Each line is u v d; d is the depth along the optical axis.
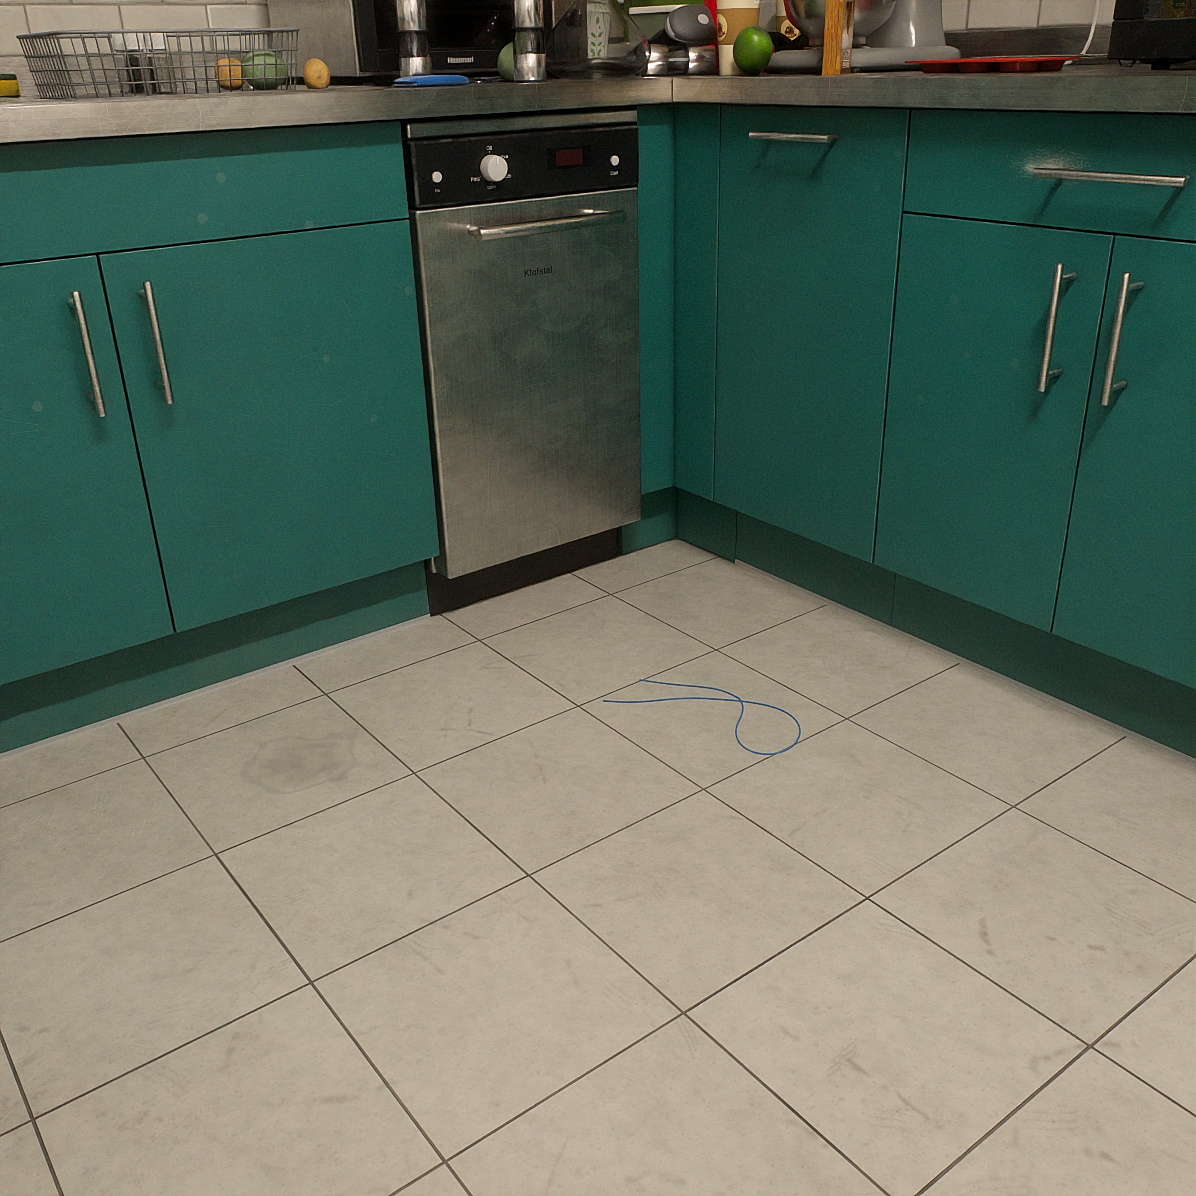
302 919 1.410
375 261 1.788
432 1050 1.219
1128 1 1.525
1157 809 1.566
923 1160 1.083
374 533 1.946
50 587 1.649
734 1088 1.164
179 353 1.652
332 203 1.716
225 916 1.419
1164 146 1.390
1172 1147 1.089
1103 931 1.355
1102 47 1.971
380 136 1.728
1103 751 1.697
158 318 1.579
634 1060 1.200
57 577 1.651
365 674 1.969
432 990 1.297
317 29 1.928
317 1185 1.076
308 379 1.784
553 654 2.017
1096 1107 1.132
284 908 1.430
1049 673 1.812
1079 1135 1.104
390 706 1.869
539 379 2.034
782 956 1.331
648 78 1.937
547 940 1.366
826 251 1.851
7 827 1.598
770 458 2.088
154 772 1.713
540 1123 1.132
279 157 1.647
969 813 1.569
